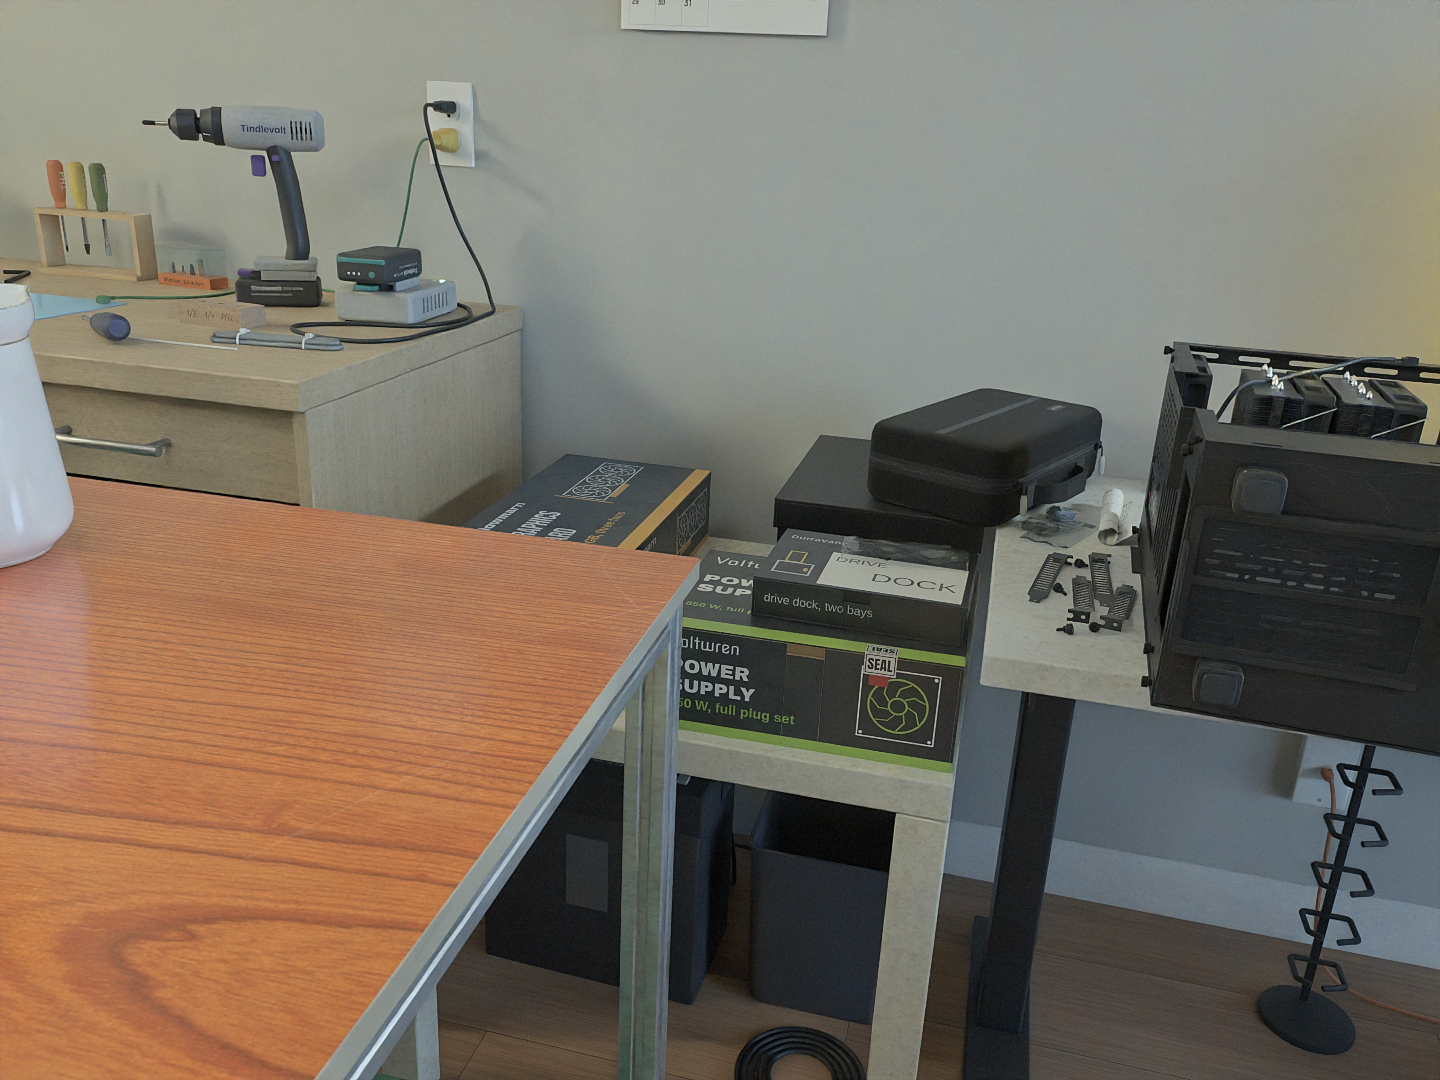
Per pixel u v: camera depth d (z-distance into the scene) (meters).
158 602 0.803
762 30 1.517
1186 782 1.717
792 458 1.706
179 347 1.333
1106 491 1.349
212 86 1.745
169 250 1.854
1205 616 0.852
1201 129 1.437
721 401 1.705
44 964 0.470
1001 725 1.761
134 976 0.466
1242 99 1.416
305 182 1.757
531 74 1.620
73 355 1.266
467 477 1.619
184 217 1.828
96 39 1.767
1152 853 1.767
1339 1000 1.637
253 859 0.539
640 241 1.658
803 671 1.087
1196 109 1.431
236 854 0.542
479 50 1.627
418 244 1.744
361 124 1.705
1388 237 1.425
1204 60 1.412
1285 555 0.821
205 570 0.861
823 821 1.673
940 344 1.599
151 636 0.753
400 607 0.814
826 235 1.590
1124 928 1.759
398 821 0.573
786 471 1.715
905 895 1.116
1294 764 1.667
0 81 1.831
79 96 1.805
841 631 1.107
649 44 1.567
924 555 1.194
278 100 1.726
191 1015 0.448
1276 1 1.375
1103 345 1.547
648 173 1.623
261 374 1.226
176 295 1.665
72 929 0.490
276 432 1.254
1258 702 0.863
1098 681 0.946
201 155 1.786
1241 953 1.719
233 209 1.802
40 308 1.505
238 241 1.818
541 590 0.854
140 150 1.809
